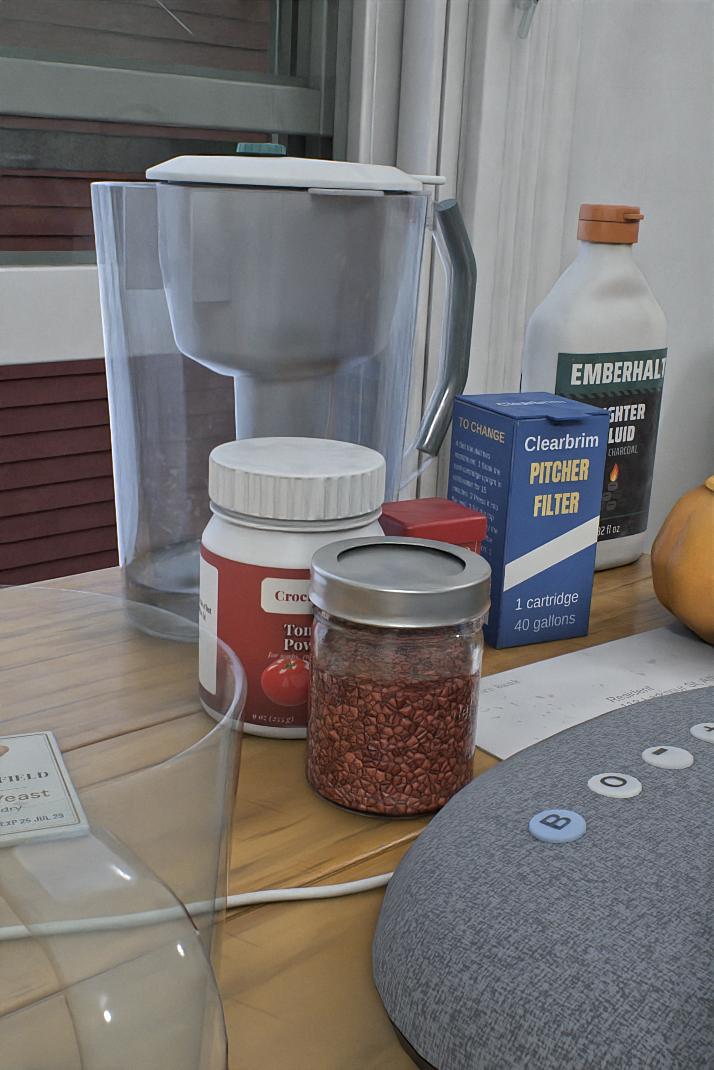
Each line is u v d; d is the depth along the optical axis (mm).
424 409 1068
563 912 335
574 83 1070
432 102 995
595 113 1123
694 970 314
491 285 1057
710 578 674
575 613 712
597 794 392
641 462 834
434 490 1098
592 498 695
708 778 404
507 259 1066
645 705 472
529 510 678
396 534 621
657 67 1167
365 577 486
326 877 463
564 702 625
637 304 802
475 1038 314
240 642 559
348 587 481
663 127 1194
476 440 693
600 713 614
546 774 410
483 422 685
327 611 490
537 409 680
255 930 429
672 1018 303
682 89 1200
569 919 333
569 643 709
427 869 366
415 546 538
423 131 1005
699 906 336
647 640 716
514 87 1028
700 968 314
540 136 1062
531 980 317
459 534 632
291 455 572
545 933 329
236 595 554
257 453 573
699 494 711
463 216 1038
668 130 1200
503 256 1065
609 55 1118
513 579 685
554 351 781
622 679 658
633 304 800
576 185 1129
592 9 1089
